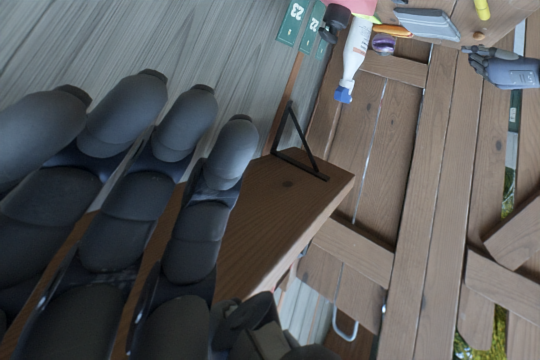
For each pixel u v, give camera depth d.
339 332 1.775
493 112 0.840
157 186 0.070
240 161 0.078
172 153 0.073
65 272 0.056
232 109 0.588
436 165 0.793
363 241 0.776
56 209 0.054
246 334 0.059
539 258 0.682
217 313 0.074
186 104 0.074
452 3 0.528
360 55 0.808
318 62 1.013
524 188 0.745
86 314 0.052
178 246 0.068
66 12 0.289
